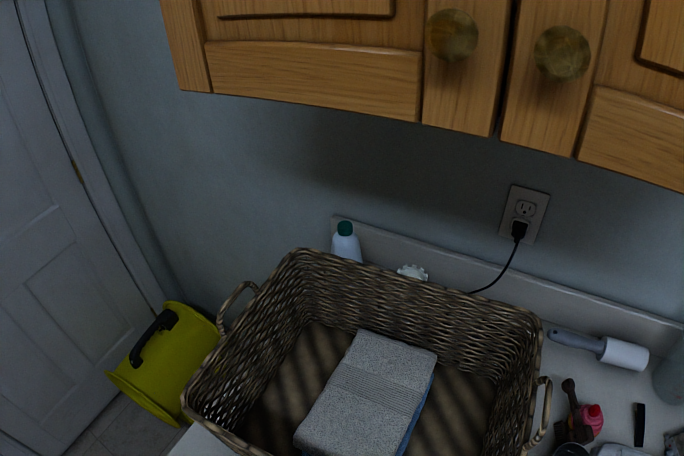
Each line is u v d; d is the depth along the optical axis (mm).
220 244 1241
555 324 686
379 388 529
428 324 603
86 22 912
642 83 171
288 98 312
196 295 1672
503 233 651
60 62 939
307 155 796
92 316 1324
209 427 397
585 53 154
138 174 1270
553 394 571
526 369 459
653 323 550
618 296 589
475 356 595
